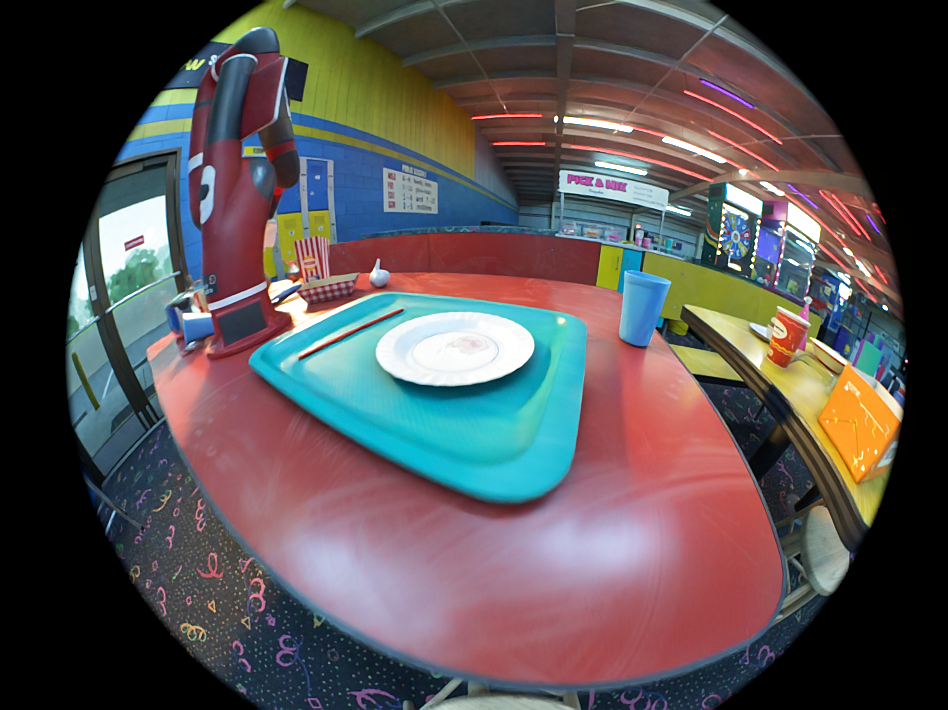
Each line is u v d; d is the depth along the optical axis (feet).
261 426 0.538
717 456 0.458
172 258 2.497
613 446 0.546
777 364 0.874
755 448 2.743
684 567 0.248
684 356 2.936
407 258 3.618
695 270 2.587
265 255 4.710
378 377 0.779
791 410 0.551
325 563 0.277
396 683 0.730
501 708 0.281
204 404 0.558
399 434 0.549
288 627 0.892
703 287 2.650
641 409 0.660
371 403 0.664
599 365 0.886
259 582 1.190
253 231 0.886
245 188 0.742
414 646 0.182
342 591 0.240
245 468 0.401
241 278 0.905
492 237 3.186
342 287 1.666
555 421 0.545
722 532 0.278
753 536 0.231
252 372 0.782
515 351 0.869
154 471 1.448
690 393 0.713
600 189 6.842
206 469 0.347
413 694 0.652
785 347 0.798
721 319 1.598
